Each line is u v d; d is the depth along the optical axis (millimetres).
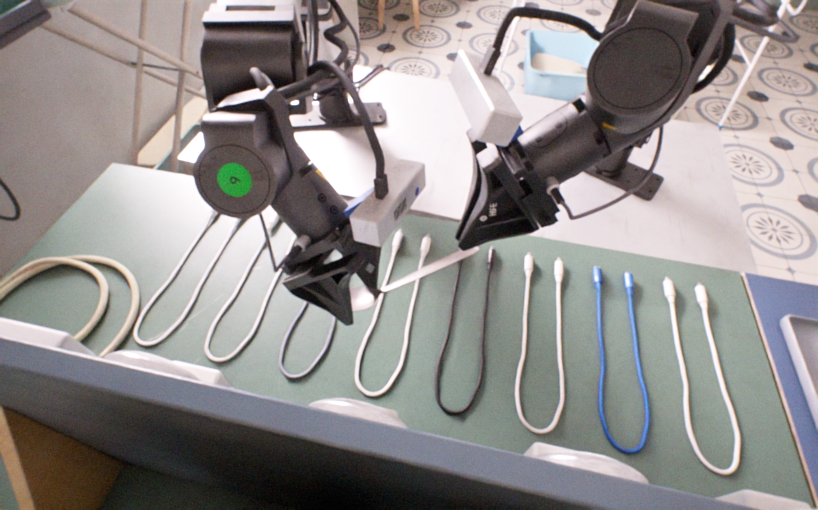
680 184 786
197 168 297
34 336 290
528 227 408
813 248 1652
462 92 326
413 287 590
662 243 699
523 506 204
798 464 463
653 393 507
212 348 529
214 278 592
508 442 470
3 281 572
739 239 708
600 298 586
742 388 513
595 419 487
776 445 474
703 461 459
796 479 454
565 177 361
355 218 322
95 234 634
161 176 713
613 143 340
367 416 211
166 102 1881
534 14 297
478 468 186
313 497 341
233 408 199
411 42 2561
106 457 420
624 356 535
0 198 1281
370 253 457
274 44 329
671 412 494
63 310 556
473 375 516
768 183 1872
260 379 507
